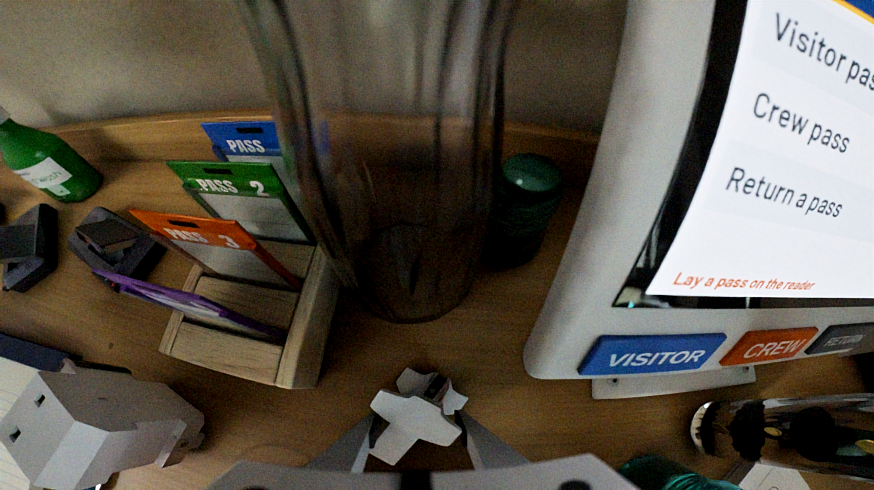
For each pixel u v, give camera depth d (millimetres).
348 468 76
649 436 145
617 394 158
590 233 87
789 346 106
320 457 81
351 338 178
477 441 100
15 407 58
